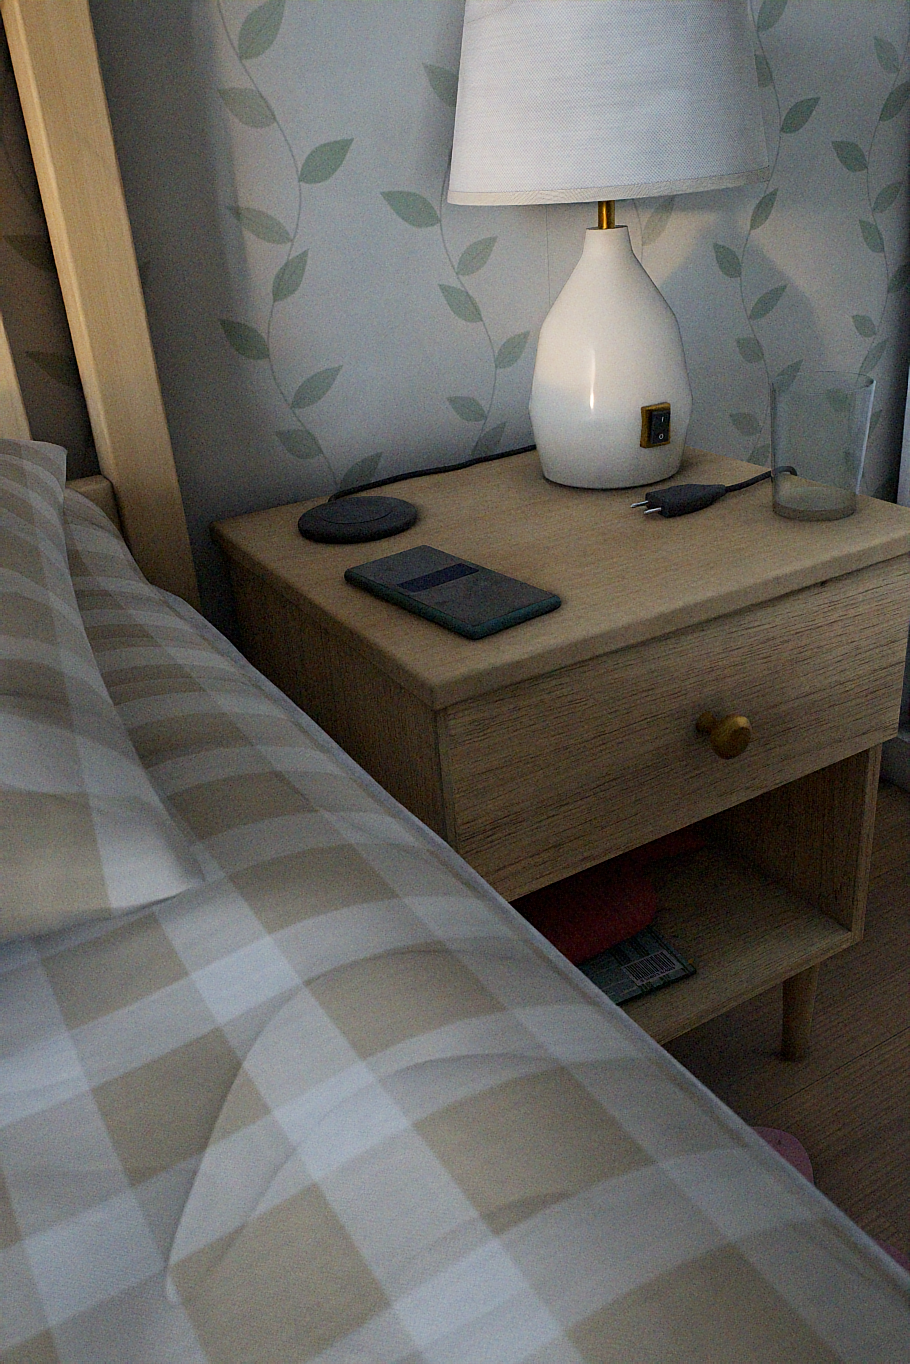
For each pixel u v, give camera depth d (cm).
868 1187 99.7
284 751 52.3
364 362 102.8
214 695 57.3
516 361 110.7
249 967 37.3
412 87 96.4
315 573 85.5
